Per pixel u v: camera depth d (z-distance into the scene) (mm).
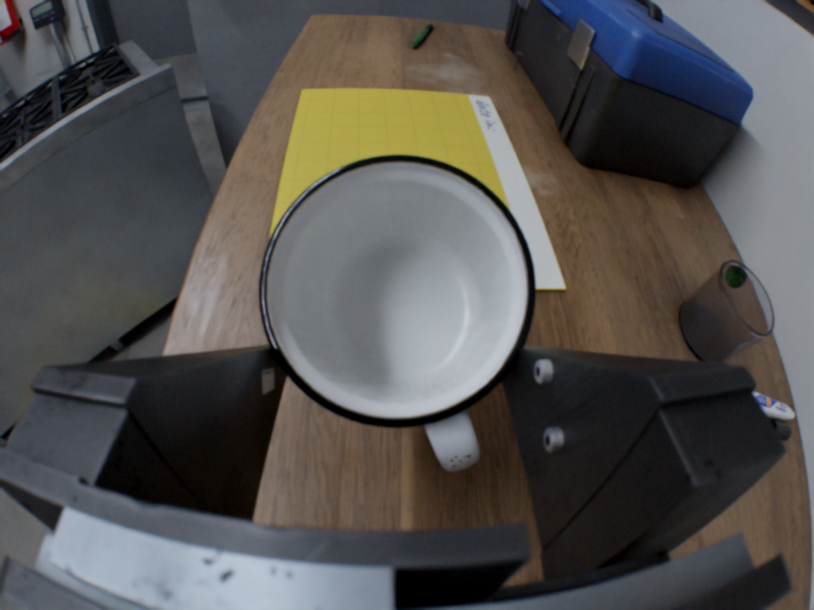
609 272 321
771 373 278
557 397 88
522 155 396
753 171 339
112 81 698
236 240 305
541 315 291
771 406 239
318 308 181
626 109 322
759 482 219
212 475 74
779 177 295
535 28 453
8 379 769
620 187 390
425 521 210
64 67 1383
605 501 61
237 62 792
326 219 146
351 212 155
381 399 136
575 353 95
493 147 393
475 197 131
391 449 232
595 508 64
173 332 258
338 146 371
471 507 215
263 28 721
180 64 1740
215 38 725
